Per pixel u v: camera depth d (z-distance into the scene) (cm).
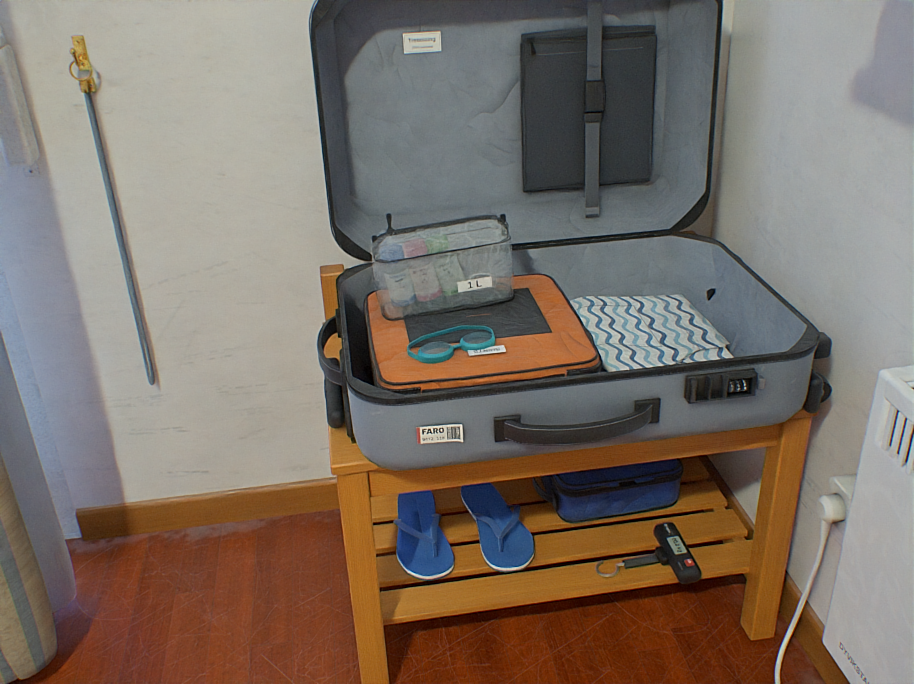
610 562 149.0
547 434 110.8
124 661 151.1
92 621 159.4
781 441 131.2
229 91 145.1
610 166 156.6
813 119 130.7
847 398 129.6
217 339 164.6
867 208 119.9
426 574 145.6
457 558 151.2
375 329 129.8
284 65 144.6
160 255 155.7
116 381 165.3
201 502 178.6
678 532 150.9
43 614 141.5
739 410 118.0
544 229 154.4
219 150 149.1
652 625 153.9
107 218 151.3
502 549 150.3
